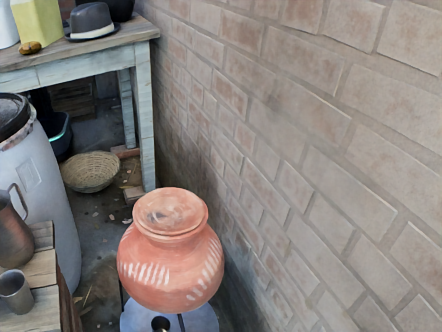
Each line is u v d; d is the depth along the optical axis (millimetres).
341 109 520
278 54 649
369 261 524
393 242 470
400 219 451
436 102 364
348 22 462
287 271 798
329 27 501
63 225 1272
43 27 1367
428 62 360
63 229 1279
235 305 1213
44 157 1084
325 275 647
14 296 656
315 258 670
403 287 464
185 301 768
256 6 686
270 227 837
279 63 653
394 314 491
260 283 965
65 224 1289
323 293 669
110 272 1648
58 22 1444
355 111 492
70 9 2746
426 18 349
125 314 1226
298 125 642
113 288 1573
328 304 654
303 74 590
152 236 713
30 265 820
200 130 1204
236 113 891
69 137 2553
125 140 2372
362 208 517
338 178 558
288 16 592
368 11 424
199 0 961
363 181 506
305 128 622
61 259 1327
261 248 911
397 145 431
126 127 2234
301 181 667
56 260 831
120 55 1395
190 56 1133
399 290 473
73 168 2304
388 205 465
